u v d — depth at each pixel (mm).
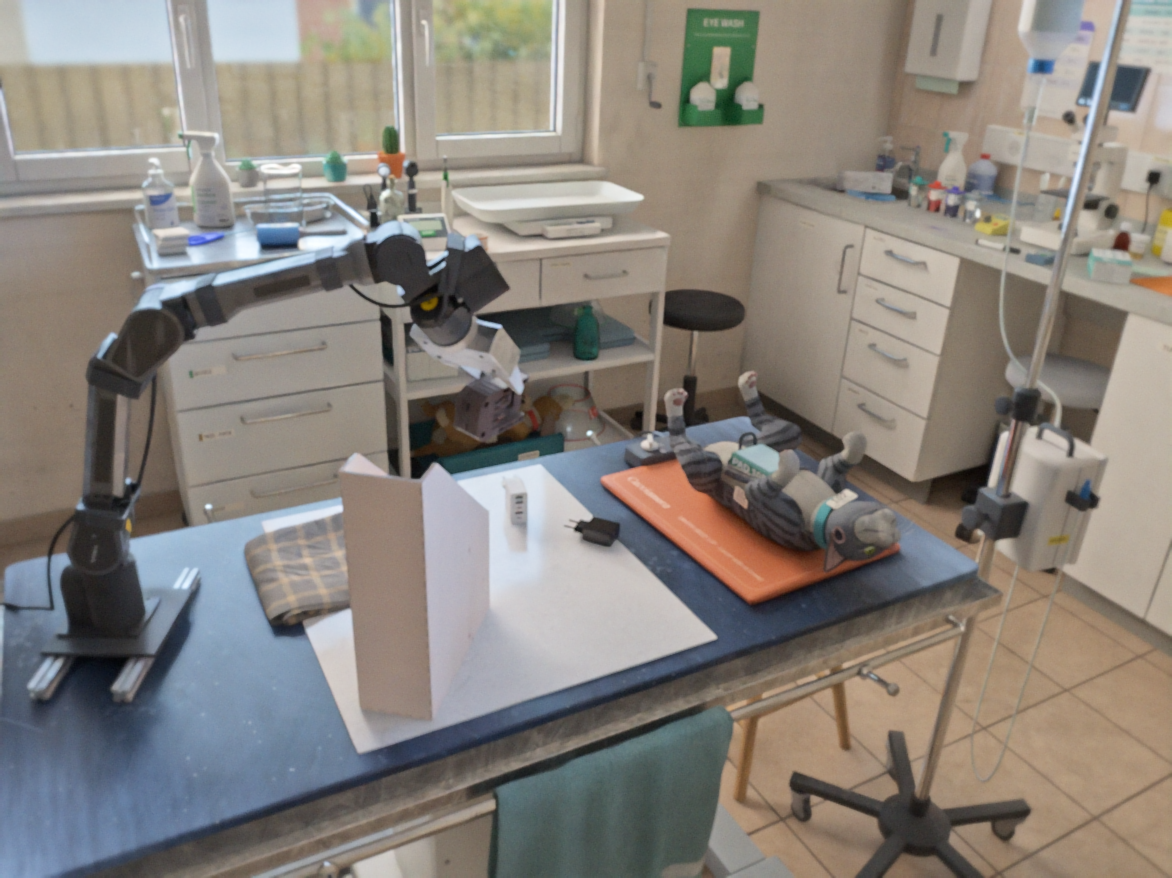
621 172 3196
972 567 1411
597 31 2990
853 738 2144
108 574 1119
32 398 2601
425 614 1007
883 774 2046
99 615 1139
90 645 1129
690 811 1187
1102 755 2115
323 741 1039
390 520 964
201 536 1407
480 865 1424
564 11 2955
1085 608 2637
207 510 1544
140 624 1162
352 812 1015
